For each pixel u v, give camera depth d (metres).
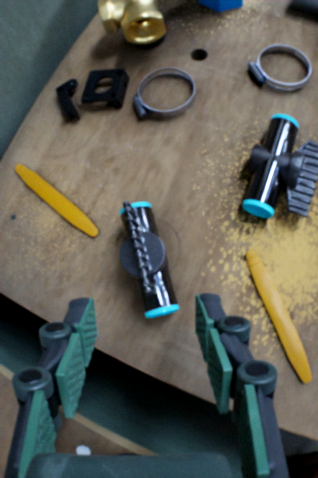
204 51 0.389
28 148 0.393
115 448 0.252
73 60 0.416
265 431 0.099
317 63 0.357
